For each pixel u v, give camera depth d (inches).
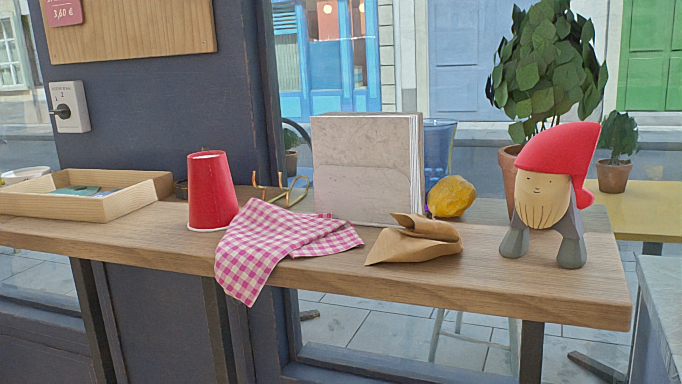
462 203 29.90
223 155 31.26
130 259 29.94
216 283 42.52
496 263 24.24
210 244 29.02
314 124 30.66
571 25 25.88
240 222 30.12
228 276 26.19
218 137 42.37
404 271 24.03
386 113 30.11
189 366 51.53
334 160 30.72
